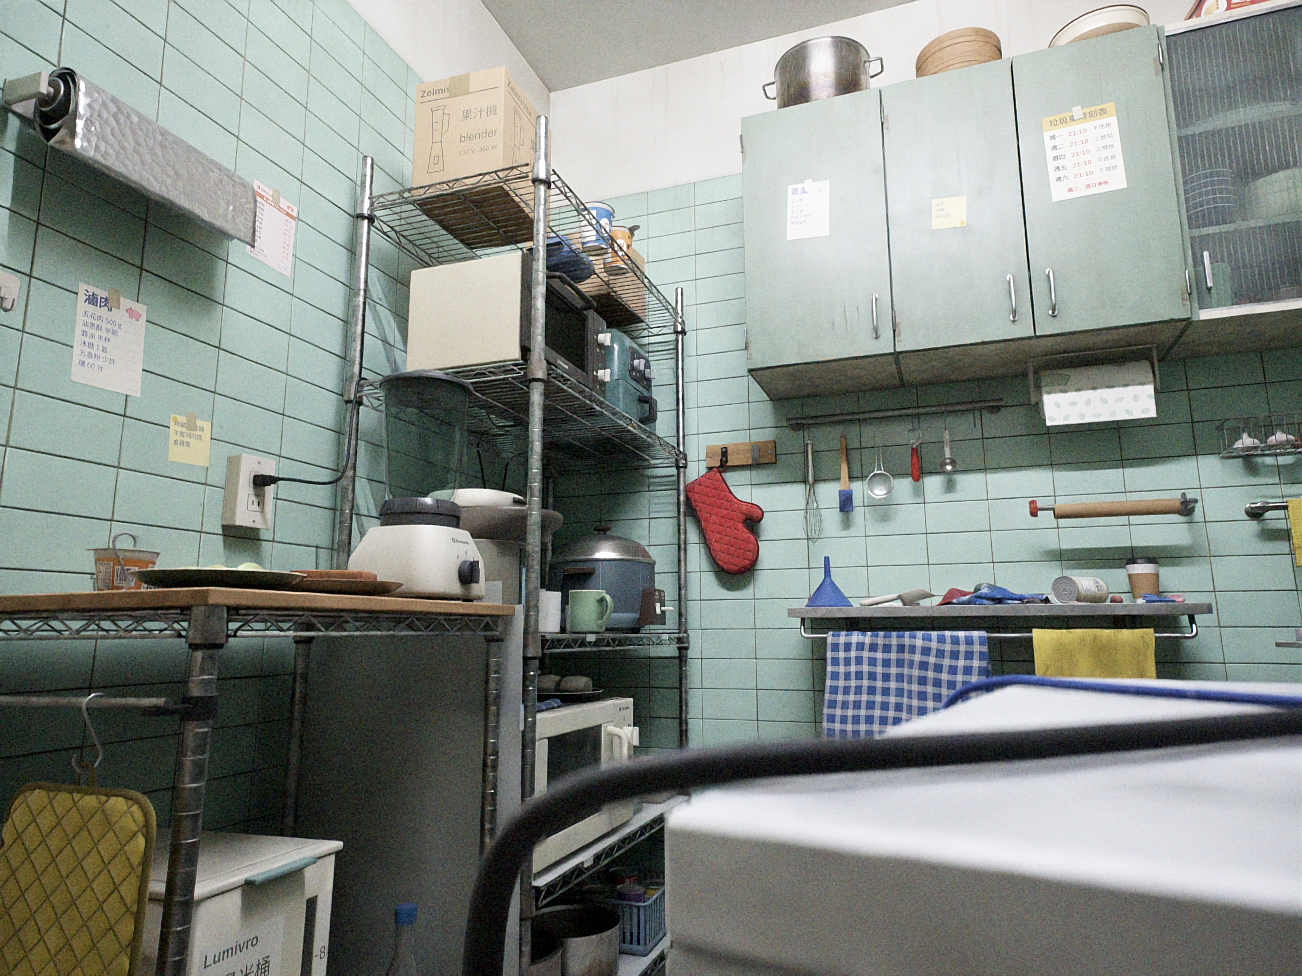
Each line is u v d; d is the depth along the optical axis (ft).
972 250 6.347
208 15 4.843
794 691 7.174
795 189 6.923
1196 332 6.042
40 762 3.694
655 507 7.906
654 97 8.723
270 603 2.949
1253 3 6.173
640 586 6.742
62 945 2.529
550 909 6.035
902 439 7.242
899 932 0.294
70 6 4.075
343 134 5.866
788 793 0.382
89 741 3.898
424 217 6.723
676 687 7.530
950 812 0.342
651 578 6.904
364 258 5.624
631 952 6.081
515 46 8.474
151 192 3.976
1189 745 0.503
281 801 4.933
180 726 4.347
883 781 0.413
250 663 4.782
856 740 0.410
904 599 6.202
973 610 5.955
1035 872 0.276
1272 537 6.222
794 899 0.315
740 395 7.816
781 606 7.339
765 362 6.748
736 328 7.950
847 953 0.302
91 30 4.165
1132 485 6.586
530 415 4.957
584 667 7.862
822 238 6.771
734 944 0.324
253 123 5.094
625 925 6.130
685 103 8.584
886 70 7.903
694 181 8.389
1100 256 6.034
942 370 6.846
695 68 8.617
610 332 7.165
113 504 4.084
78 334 3.974
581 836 5.174
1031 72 6.438
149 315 4.332
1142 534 6.503
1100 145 6.168
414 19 6.809
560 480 8.300
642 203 8.543
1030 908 0.275
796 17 8.110
